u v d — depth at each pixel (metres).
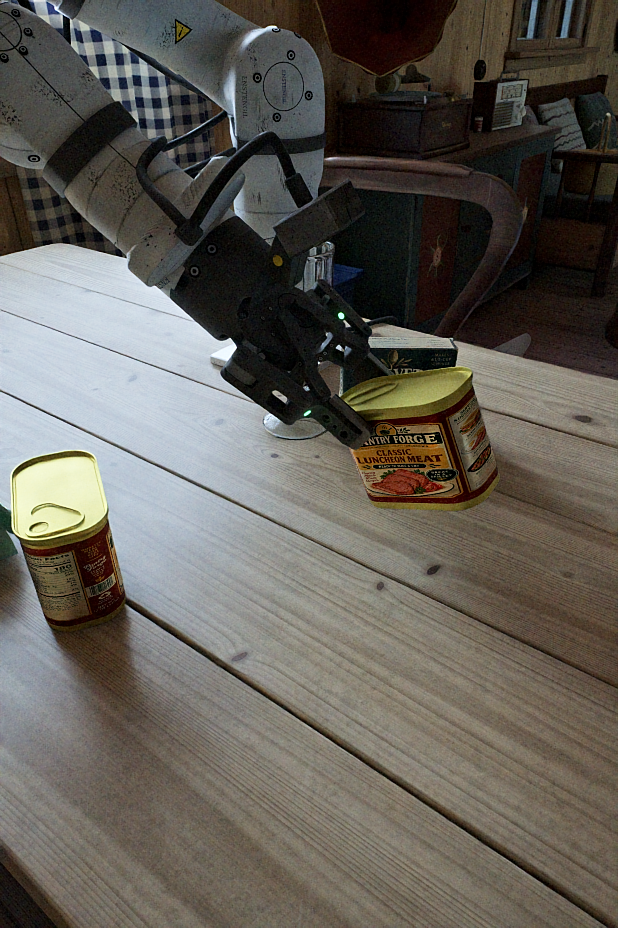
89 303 0.996
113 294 1.031
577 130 3.760
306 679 0.406
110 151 0.420
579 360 2.608
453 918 0.296
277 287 0.468
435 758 0.361
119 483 0.589
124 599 0.457
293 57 0.610
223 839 0.326
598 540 0.516
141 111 1.644
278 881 0.309
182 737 0.373
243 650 0.426
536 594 0.466
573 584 0.474
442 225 2.399
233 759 0.361
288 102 0.628
